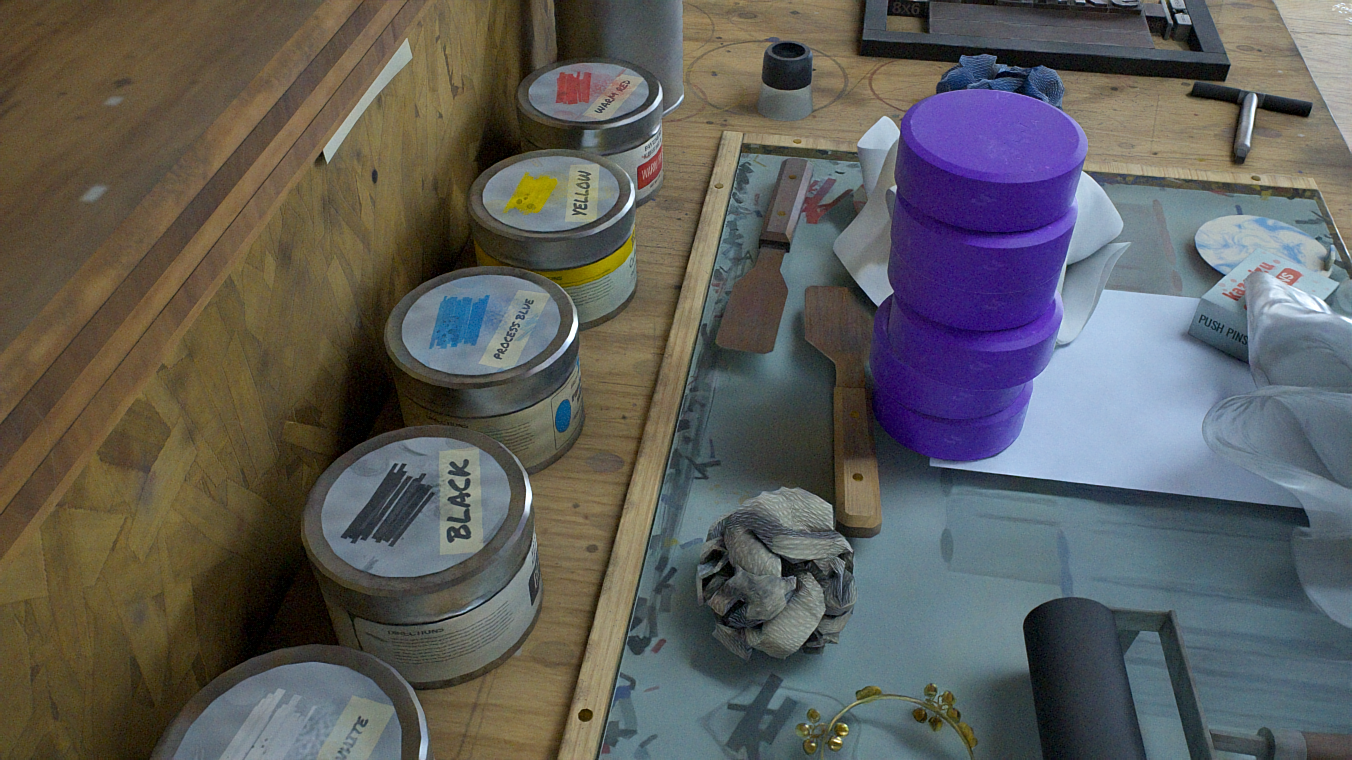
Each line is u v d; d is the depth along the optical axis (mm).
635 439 628
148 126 148
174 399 452
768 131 870
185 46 165
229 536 507
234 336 493
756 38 986
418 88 672
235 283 489
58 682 399
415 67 664
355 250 608
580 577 558
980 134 509
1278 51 963
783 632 496
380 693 431
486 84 796
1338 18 3048
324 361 585
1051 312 552
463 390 559
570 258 658
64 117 150
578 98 768
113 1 176
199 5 175
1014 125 514
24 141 146
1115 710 439
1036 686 464
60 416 122
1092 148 849
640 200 794
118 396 131
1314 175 821
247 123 153
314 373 575
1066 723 440
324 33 173
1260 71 937
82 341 124
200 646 493
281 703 428
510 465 517
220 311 480
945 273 514
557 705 506
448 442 529
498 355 574
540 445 599
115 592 427
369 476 514
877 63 951
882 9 990
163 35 168
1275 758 443
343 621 496
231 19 172
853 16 1017
